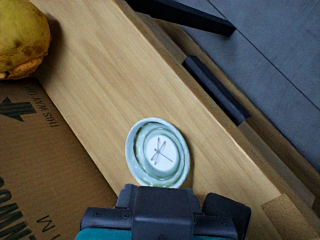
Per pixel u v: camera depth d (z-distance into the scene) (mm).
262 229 331
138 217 150
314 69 1086
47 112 476
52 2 471
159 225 151
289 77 1134
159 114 387
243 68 1224
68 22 457
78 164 442
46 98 497
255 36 1183
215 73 1081
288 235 316
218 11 1252
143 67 391
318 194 946
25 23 400
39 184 382
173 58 395
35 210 357
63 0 457
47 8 479
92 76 445
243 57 1219
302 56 1101
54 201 379
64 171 418
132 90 406
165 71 374
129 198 221
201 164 363
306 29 1084
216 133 346
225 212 326
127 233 169
